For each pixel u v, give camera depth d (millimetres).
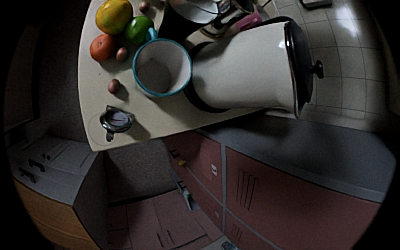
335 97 217
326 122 263
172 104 249
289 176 147
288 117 402
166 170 1207
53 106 503
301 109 118
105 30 121
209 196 445
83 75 143
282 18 138
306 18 211
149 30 133
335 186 73
